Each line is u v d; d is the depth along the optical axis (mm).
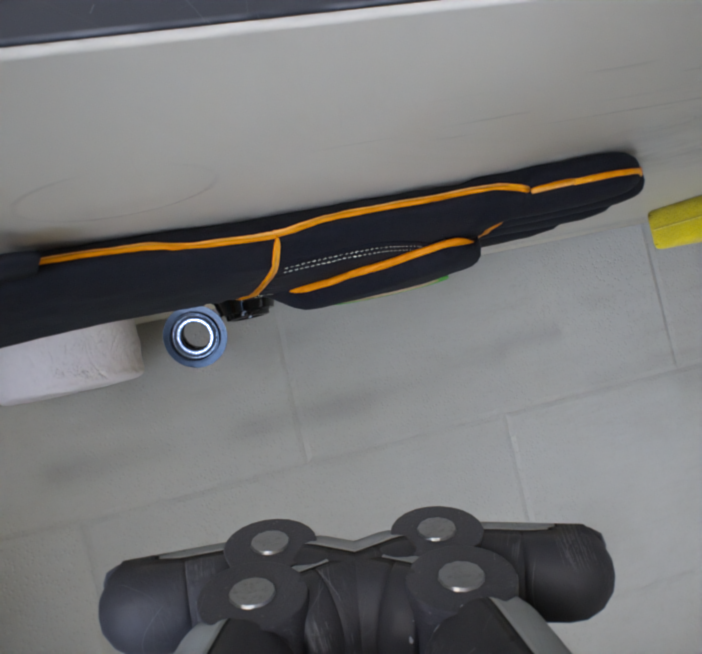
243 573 139
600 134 364
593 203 439
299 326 805
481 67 233
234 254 359
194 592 141
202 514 766
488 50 220
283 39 182
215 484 772
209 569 144
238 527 773
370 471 809
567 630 843
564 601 140
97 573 739
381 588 136
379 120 263
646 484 881
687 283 917
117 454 752
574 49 235
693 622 879
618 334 889
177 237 353
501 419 848
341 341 814
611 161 400
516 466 848
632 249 904
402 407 822
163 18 165
